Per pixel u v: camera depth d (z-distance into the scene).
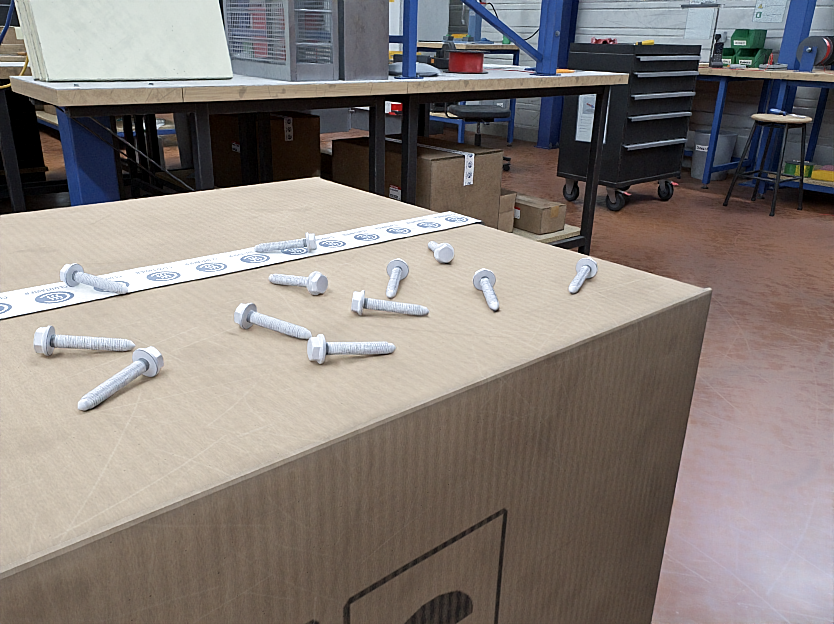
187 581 0.309
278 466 0.324
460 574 0.447
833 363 2.406
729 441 1.924
